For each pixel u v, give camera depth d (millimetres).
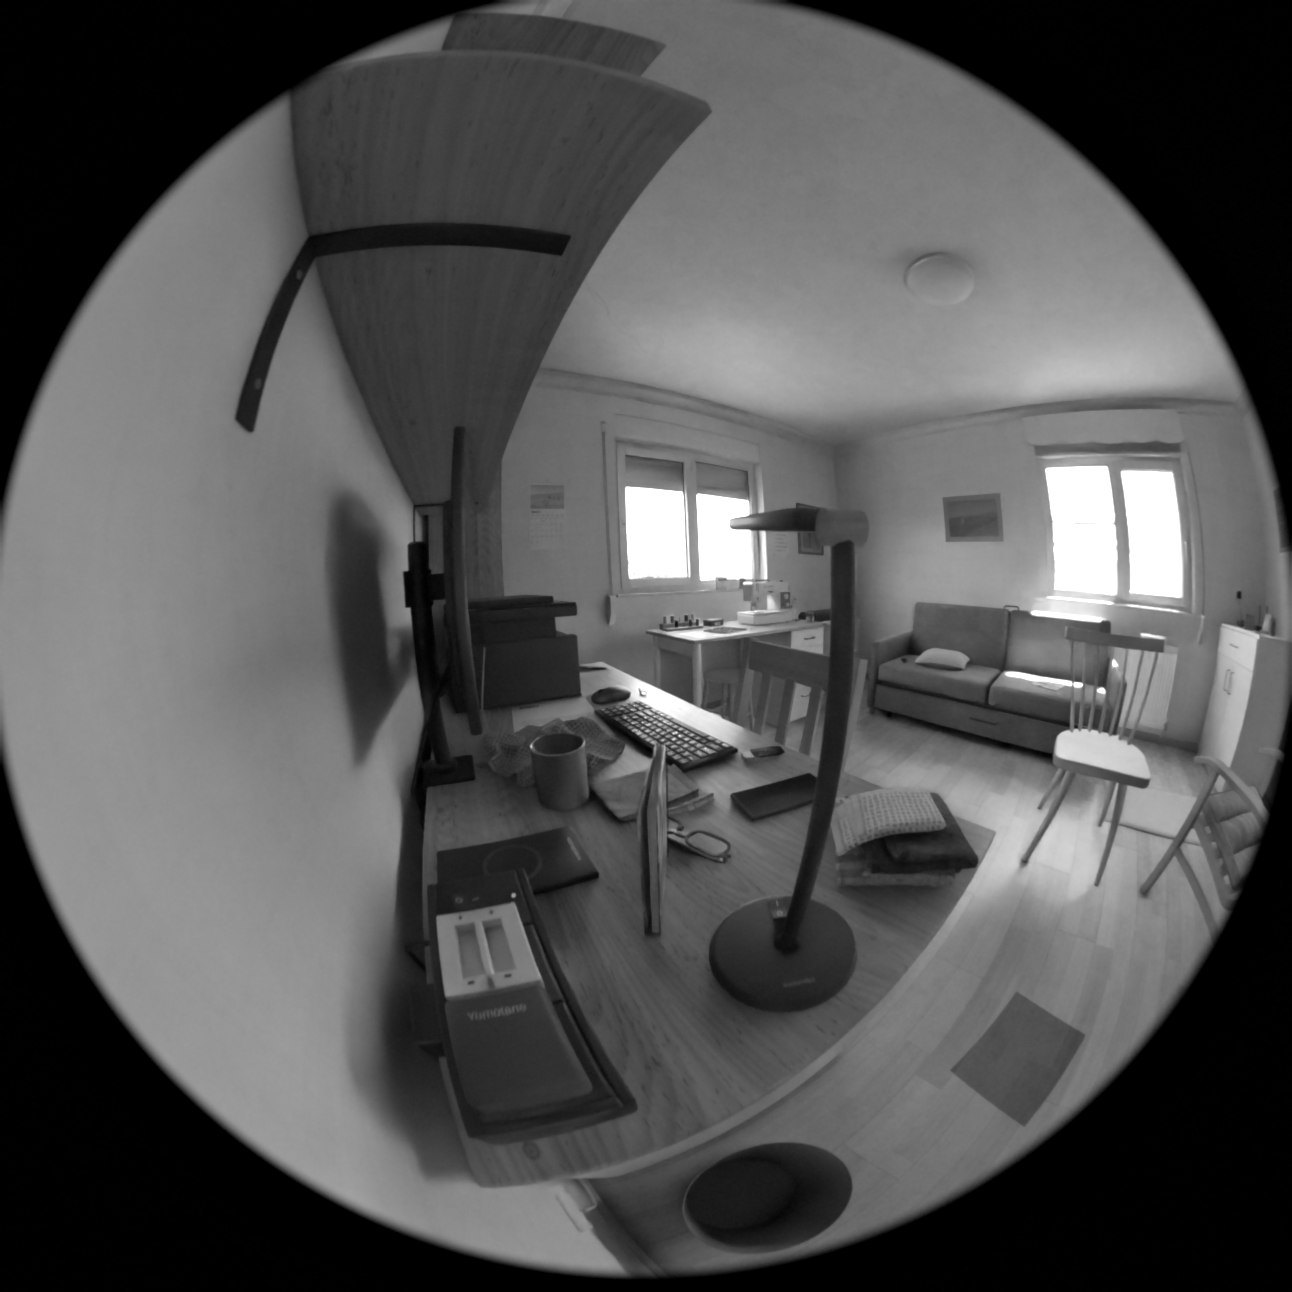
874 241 730
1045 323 647
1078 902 406
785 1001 171
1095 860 498
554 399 2156
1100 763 566
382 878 284
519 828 449
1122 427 760
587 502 2359
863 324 1349
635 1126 84
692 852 397
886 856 296
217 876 64
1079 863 548
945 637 2410
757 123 301
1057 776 871
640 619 2630
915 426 2494
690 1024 174
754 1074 119
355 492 381
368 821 304
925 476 2609
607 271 1146
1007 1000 287
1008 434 1770
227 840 82
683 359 1980
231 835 87
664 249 1008
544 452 2184
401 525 766
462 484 324
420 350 286
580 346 1782
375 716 434
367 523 455
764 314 1442
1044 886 575
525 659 972
